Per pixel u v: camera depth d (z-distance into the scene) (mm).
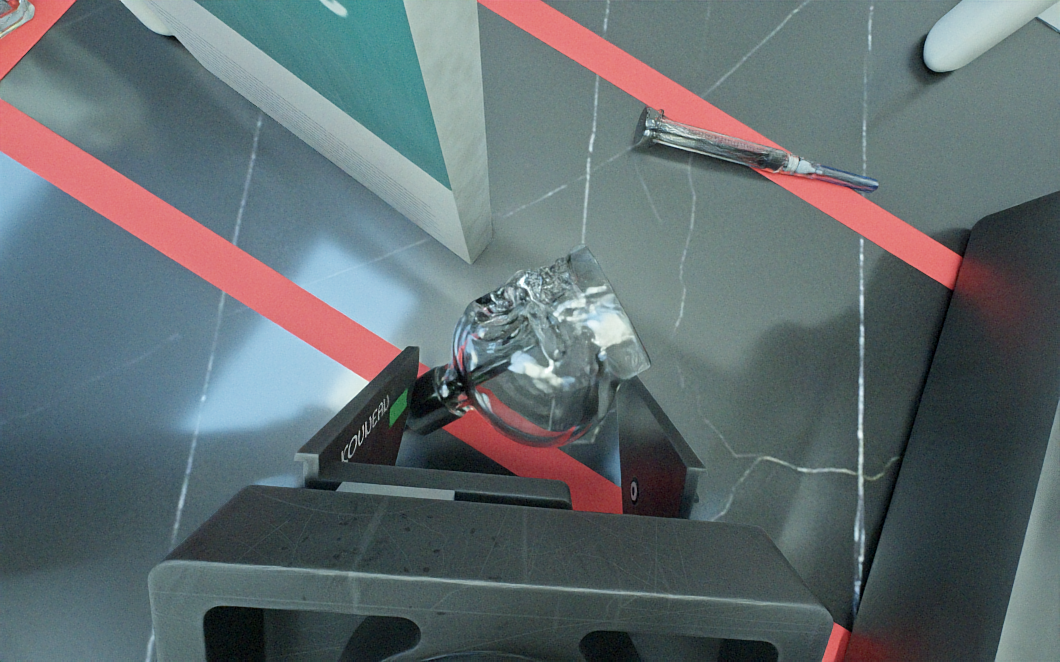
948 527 160
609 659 68
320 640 79
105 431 166
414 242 186
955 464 168
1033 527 140
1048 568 137
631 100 205
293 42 96
